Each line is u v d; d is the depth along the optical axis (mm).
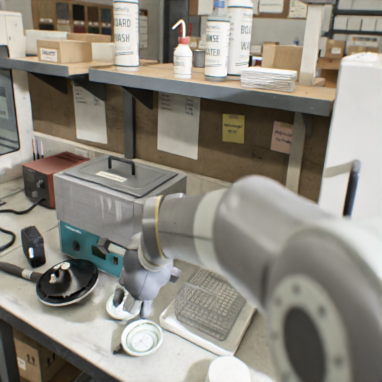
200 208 347
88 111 1645
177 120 1420
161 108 1443
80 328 836
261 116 1248
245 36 1110
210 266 337
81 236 1014
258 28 6465
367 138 499
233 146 1331
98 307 902
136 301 674
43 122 1820
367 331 143
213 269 338
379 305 142
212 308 900
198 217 342
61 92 1630
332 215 225
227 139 1334
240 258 253
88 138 1689
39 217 1305
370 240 160
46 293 882
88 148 1665
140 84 1109
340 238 165
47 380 1566
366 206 523
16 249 1112
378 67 472
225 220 279
